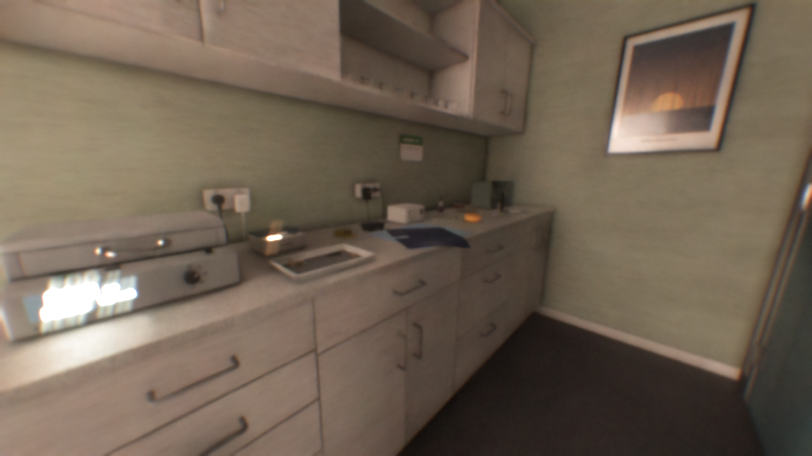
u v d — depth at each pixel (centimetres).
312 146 122.6
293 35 80.1
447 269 110.8
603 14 172.0
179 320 51.0
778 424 107.8
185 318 51.7
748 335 150.0
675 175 160.4
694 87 149.6
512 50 179.4
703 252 157.2
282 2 76.7
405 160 167.3
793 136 131.0
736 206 146.3
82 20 55.3
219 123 96.3
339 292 72.8
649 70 160.7
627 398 142.0
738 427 126.1
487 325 150.1
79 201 75.8
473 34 148.2
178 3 61.5
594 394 144.5
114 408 43.7
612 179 181.0
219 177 98.8
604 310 195.0
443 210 194.8
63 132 72.0
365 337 82.6
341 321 74.8
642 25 160.7
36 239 48.8
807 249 113.3
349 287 75.1
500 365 165.8
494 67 166.1
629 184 175.4
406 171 169.4
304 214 124.8
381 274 83.4
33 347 43.1
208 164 95.8
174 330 47.8
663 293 171.8
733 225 148.0
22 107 66.9
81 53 71.0
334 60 90.6
